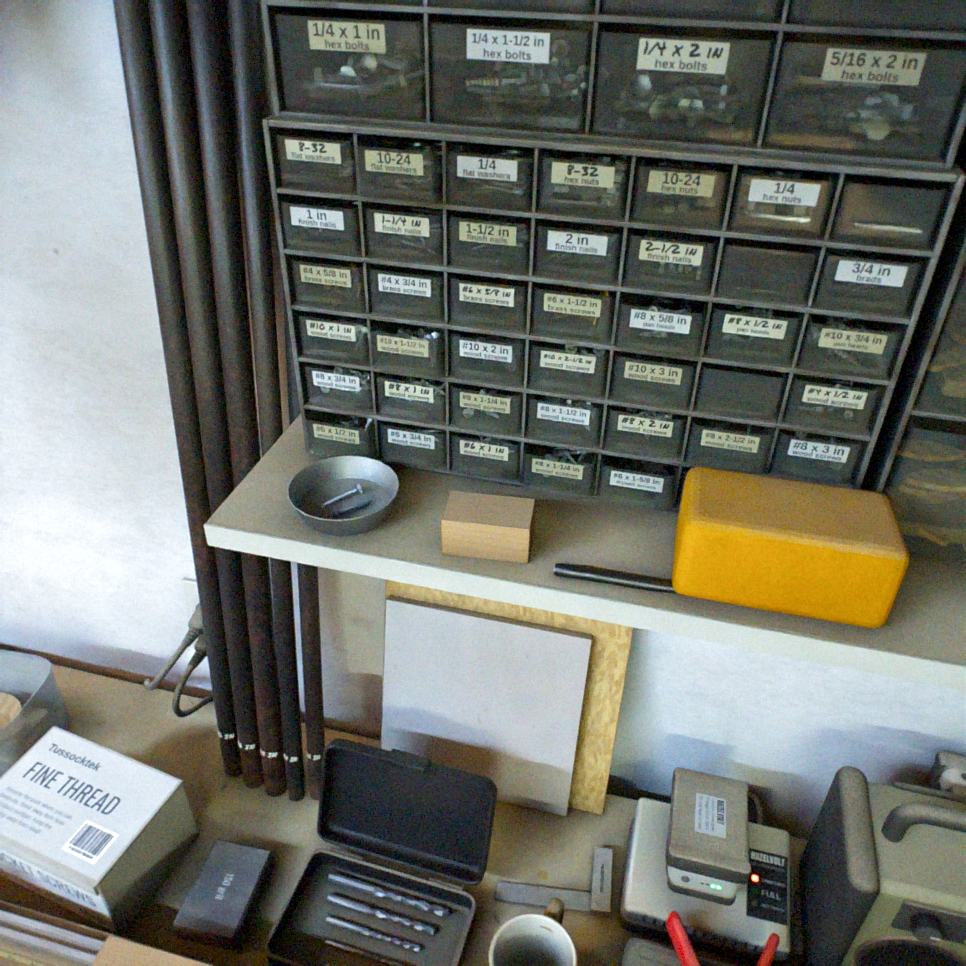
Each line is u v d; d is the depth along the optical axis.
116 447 0.942
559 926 0.779
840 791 0.810
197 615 1.028
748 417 0.560
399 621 0.932
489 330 0.568
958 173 0.449
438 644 0.930
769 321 0.516
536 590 0.547
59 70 0.706
